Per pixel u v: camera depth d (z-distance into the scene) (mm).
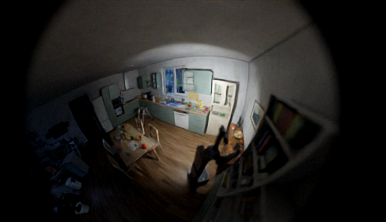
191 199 864
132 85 4084
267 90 615
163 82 3540
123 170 1055
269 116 361
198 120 2525
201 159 744
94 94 2021
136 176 1291
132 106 3918
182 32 668
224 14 199
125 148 1338
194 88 2381
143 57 1743
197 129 2697
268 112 374
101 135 2371
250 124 1218
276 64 288
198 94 2791
